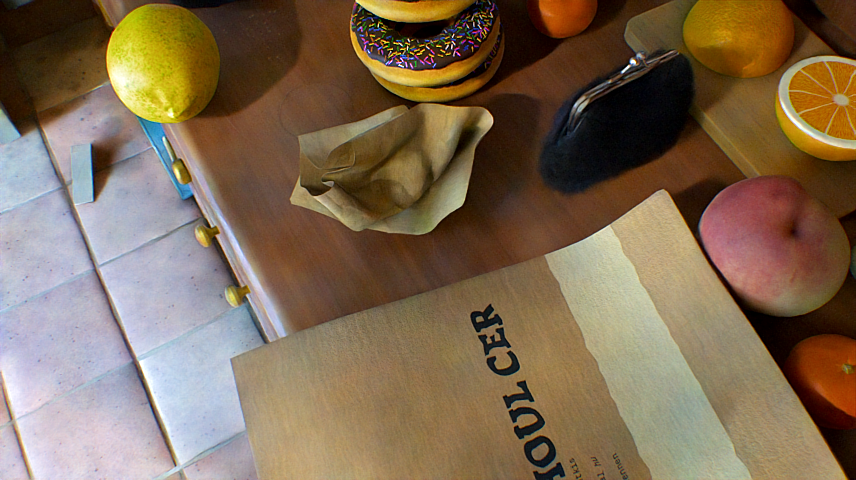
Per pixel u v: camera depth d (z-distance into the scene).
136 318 1.501
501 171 0.550
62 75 1.829
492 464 0.441
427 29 0.623
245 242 0.525
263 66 0.607
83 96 1.794
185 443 1.374
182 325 1.491
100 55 1.859
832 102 0.511
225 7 0.641
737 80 0.570
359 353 0.477
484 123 0.535
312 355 0.478
